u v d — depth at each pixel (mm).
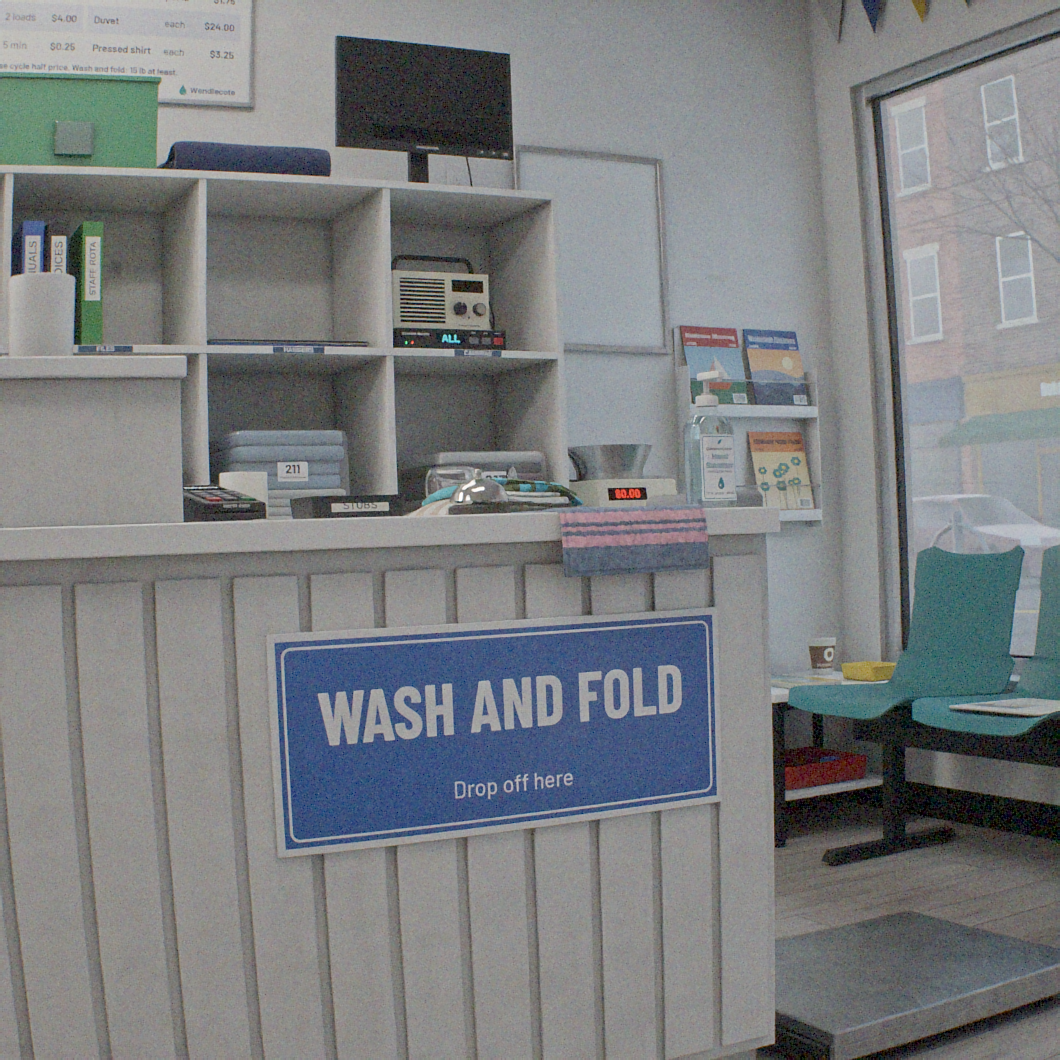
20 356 1691
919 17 4239
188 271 3463
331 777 1839
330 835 1836
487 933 1937
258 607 1806
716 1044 2113
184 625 1762
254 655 1802
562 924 1989
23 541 1653
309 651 1830
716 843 2117
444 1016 1905
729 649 2123
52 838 1677
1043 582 3698
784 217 4646
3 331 3159
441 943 1906
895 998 2379
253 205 3698
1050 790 3902
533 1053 1973
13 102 3193
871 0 4384
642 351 4360
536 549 1992
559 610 1997
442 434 4067
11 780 1657
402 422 4013
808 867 3790
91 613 1709
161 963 1732
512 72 4208
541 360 3822
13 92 3193
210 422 3766
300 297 3884
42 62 3563
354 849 1851
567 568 1967
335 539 1833
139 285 3682
